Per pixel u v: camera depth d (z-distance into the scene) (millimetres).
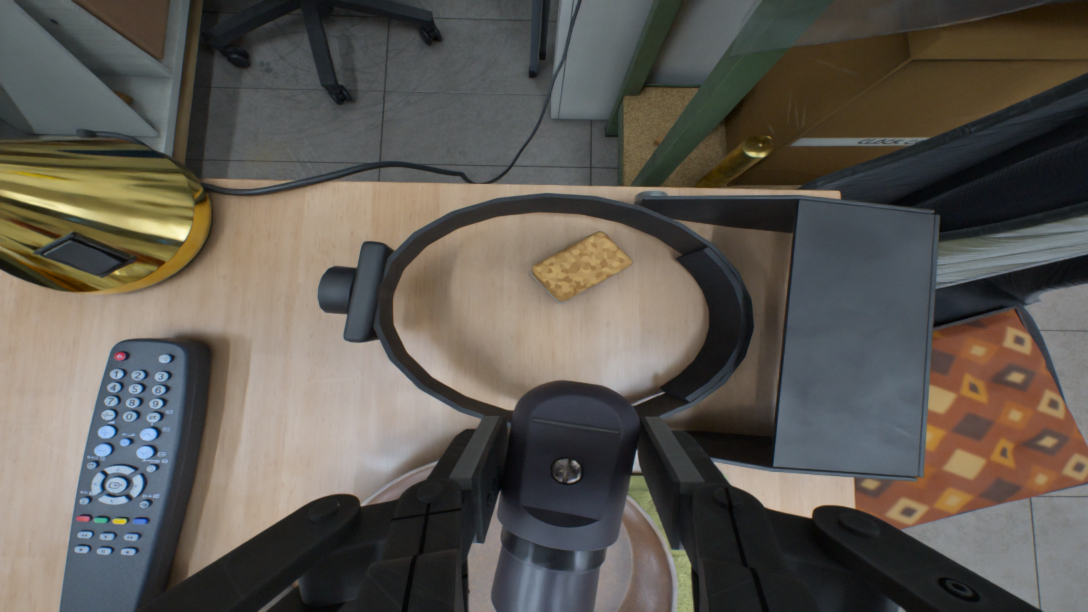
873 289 169
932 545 944
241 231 219
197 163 999
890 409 165
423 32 992
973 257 256
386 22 1043
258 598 51
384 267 167
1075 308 1004
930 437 460
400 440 211
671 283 221
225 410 210
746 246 224
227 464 208
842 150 659
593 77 849
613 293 220
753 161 655
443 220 172
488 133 1020
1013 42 401
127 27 765
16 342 212
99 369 211
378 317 165
